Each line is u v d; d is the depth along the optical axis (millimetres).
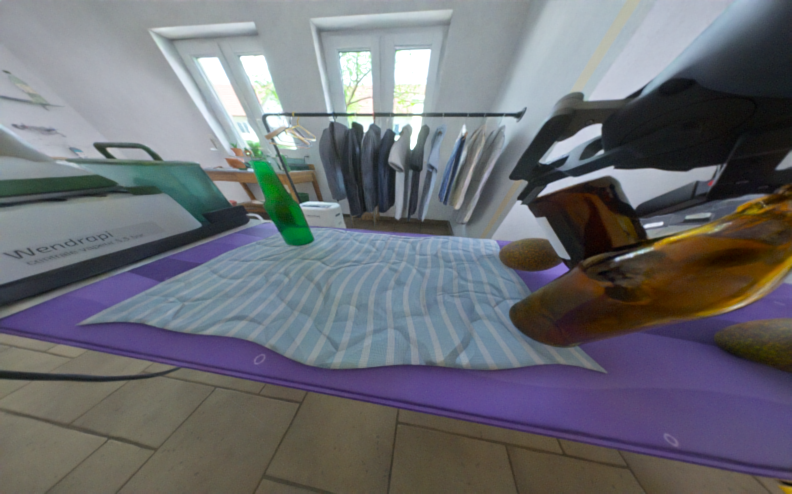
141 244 277
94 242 234
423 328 173
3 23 1411
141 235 274
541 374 140
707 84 56
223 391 607
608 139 89
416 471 462
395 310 194
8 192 206
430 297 214
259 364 143
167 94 1638
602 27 497
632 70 448
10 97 1533
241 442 499
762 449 107
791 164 525
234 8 1187
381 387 131
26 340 750
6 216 183
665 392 131
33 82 1661
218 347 154
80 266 227
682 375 142
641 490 445
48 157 239
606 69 458
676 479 462
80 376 310
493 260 300
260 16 1198
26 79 1631
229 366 142
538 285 243
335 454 484
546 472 466
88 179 266
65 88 1720
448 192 1156
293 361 145
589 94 495
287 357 144
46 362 674
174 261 271
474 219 1291
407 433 526
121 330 166
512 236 920
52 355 698
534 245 218
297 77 1416
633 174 626
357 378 136
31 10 1331
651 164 94
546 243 215
